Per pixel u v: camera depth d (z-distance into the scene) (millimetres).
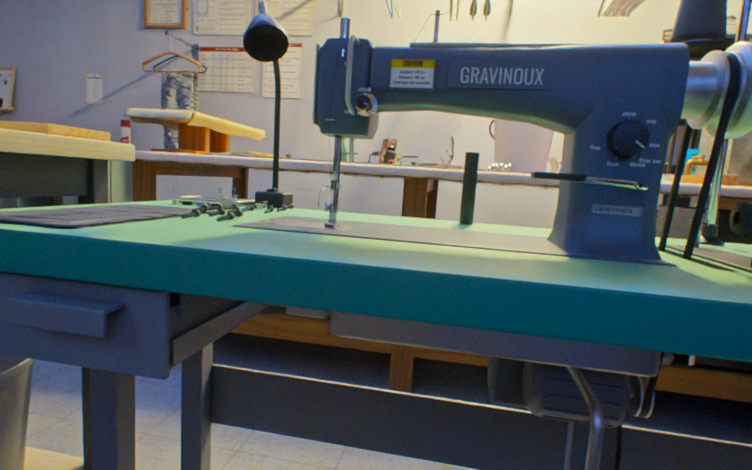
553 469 794
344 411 855
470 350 506
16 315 405
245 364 2000
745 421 1785
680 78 475
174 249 384
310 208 3235
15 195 677
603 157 497
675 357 1741
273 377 875
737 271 456
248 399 891
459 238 558
